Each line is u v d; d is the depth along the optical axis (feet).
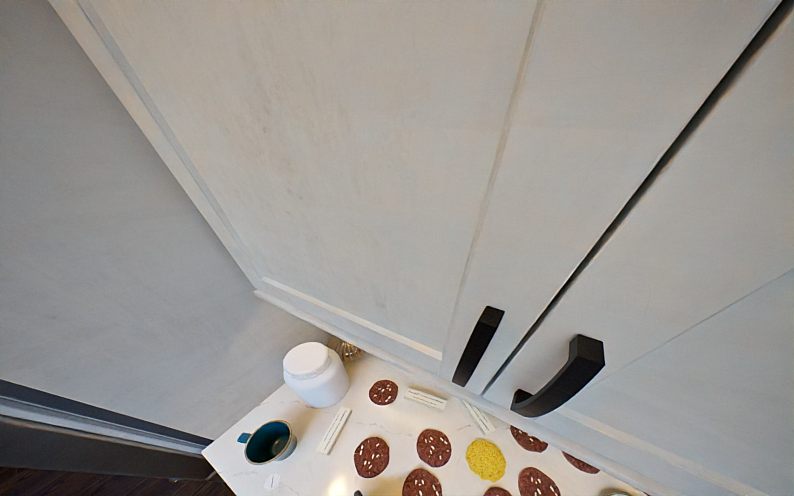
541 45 0.261
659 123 0.255
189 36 0.530
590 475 1.750
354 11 0.348
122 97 0.807
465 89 0.342
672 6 0.209
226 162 0.794
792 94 0.207
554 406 0.522
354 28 0.362
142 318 1.200
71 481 3.567
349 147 0.508
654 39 0.224
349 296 0.992
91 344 1.082
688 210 0.288
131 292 1.122
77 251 0.935
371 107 0.428
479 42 0.304
